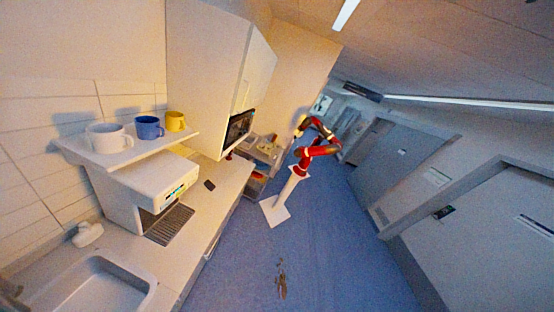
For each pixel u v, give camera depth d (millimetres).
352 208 2744
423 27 801
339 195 2971
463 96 1441
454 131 1956
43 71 345
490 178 1536
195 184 990
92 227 556
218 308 1032
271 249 1526
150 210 496
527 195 1287
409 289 1732
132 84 538
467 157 1710
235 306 1072
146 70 566
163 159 608
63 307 497
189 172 604
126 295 568
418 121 2551
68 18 346
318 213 2272
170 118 612
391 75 1715
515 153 1389
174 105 713
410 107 2862
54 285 459
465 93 1360
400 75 1599
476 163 1615
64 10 336
